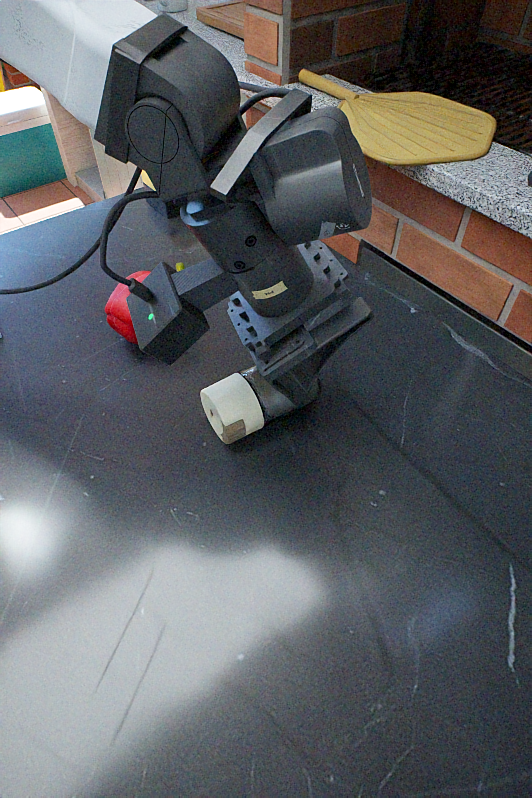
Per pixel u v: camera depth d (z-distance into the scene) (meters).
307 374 0.455
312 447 0.494
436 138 0.765
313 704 0.353
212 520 0.444
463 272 0.789
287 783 0.324
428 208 0.788
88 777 0.327
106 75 0.281
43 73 0.298
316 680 0.362
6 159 2.438
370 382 0.549
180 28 0.302
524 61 1.025
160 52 0.297
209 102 0.294
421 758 0.333
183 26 0.305
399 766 0.330
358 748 0.336
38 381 0.552
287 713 0.349
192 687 0.360
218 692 0.358
